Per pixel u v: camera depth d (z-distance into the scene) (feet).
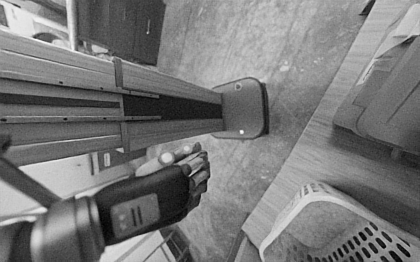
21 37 0.504
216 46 3.241
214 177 3.753
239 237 2.395
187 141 4.424
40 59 0.554
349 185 1.441
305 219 1.780
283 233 1.936
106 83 0.804
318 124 1.606
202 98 1.814
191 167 0.464
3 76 0.453
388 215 1.237
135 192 0.327
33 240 0.186
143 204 0.328
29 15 6.229
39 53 0.550
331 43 1.803
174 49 4.449
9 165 0.217
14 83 0.489
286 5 2.125
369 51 1.231
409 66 0.635
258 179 2.846
